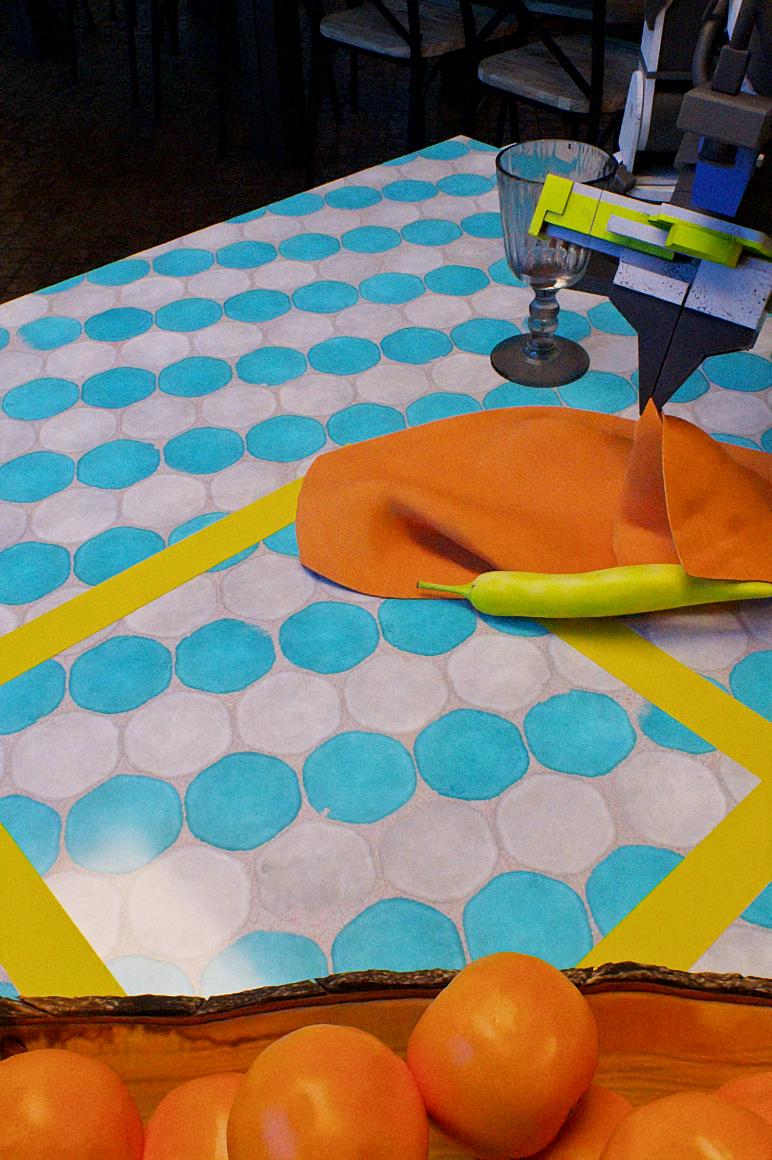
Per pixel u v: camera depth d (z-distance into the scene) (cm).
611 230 53.4
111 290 86.8
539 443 65.7
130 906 45.0
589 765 50.0
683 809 48.1
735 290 51.5
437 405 73.0
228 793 49.2
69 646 56.5
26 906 45.0
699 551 53.3
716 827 47.2
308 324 81.8
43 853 47.0
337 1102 27.3
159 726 52.3
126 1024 34.2
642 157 83.1
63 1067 30.9
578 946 43.2
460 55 344.6
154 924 44.3
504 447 67.2
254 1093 28.2
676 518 53.5
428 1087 29.7
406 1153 27.8
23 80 381.4
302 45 404.5
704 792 48.7
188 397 74.4
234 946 43.5
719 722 51.7
